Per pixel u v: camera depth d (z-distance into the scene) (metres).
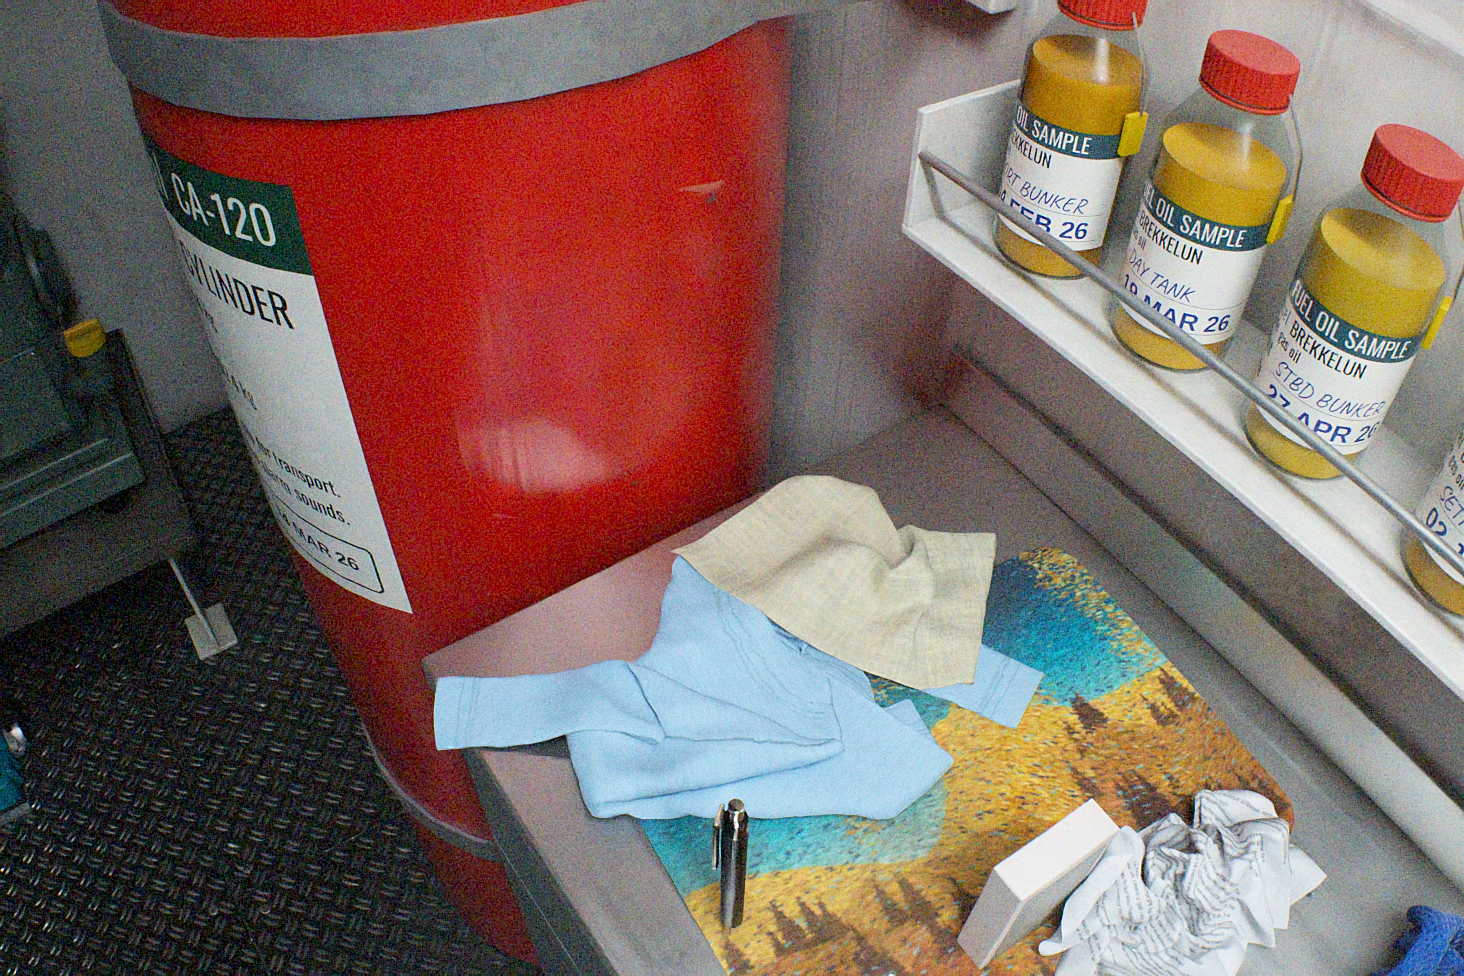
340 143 0.492
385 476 0.660
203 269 0.597
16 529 1.403
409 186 0.512
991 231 0.593
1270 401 0.437
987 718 0.622
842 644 0.647
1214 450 0.484
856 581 0.669
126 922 1.356
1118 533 0.695
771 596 0.655
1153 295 0.494
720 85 0.560
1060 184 0.520
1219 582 0.634
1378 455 0.486
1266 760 0.606
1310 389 0.439
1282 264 0.517
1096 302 0.554
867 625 0.660
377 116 0.479
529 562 0.722
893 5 0.672
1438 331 0.453
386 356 0.588
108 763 1.524
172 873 1.415
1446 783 0.537
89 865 1.408
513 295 0.571
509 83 0.481
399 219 0.525
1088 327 0.540
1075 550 0.712
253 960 1.342
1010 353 0.726
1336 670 0.587
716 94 0.561
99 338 1.272
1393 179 0.374
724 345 0.696
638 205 0.568
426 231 0.531
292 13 0.444
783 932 0.536
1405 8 0.397
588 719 0.595
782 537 0.711
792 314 0.939
